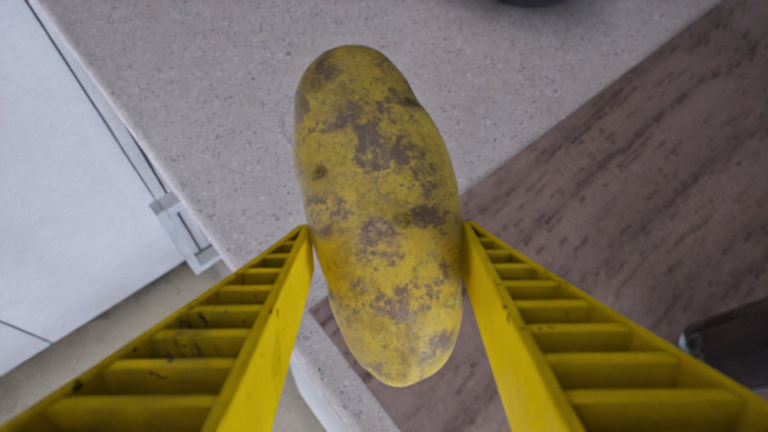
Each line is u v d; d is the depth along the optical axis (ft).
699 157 1.296
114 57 1.267
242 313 0.324
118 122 2.335
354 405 0.942
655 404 0.228
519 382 0.284
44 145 2.156
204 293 0.348
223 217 1.093
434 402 0.955
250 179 1.143
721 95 1.407
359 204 0.423
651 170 1.261
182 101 1.225
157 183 2.865
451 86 1.332
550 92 1.356
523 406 0.277
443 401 0.957
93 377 0.259
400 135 0.436
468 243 0.450
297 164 0.468
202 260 1.775
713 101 1.393
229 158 1.164
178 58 1.286
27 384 3.547
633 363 0.258
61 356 3.652
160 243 3.364
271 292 0.347
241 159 1.165
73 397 0.241
